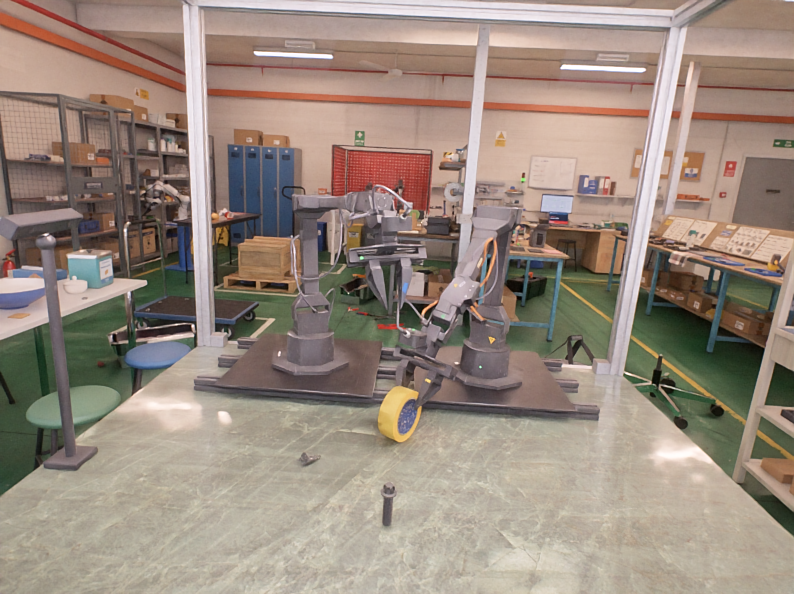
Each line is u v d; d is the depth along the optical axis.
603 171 8.170
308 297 1.231
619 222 8.308
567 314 5.222
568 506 0.809
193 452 0.901
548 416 1.122
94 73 5.955
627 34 5.226
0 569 0.622
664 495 0.853
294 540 0.699
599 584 0.652
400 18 1.223
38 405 1.795
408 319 4.695
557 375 1.370
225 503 0.768
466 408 1.125
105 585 0.607
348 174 7.970
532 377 1.255
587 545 0.723
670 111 1.219
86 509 0.738
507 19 1.188
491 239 1.087
